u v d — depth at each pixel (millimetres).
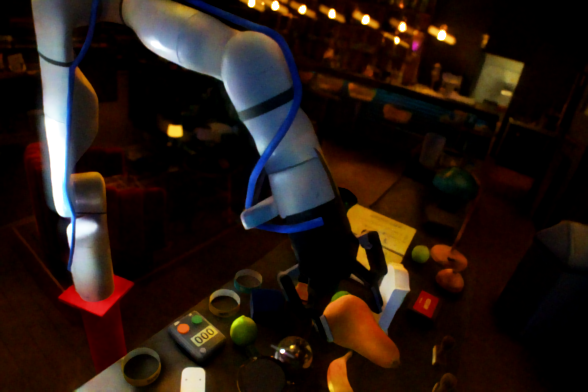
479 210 3908
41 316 1539
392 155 5294
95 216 696
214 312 684
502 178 5429
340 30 7561
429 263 1006
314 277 379
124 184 2026
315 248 360
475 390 1614
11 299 1576
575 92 3666
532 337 1982
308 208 353
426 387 604
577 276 1744
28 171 1461
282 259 900
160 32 360
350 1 7114
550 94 5832
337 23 7438
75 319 1575
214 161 2424
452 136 4878
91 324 798
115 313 831
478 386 1639
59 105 480
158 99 3998
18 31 5332
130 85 4061
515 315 2063
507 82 9009
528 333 1965
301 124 353
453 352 695
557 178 3567
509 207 4213
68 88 453
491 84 9273
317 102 5891
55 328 1501
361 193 3698
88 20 422
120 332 878
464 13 6260
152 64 3764
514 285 2139
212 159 2451
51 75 447
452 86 6803
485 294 2403
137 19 374
